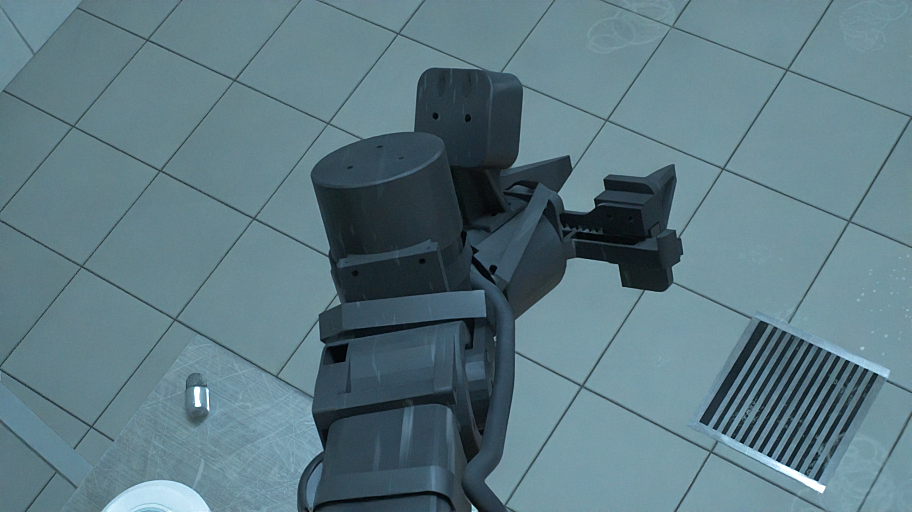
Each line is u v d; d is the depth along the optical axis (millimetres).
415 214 639
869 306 2016
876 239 2066
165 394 1026
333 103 2385
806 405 1959
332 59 2433
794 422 1950
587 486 1963
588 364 2055
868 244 2065
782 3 2310
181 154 2393
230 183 2343
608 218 719
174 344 2208
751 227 2115
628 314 2085
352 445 567
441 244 651
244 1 2540
